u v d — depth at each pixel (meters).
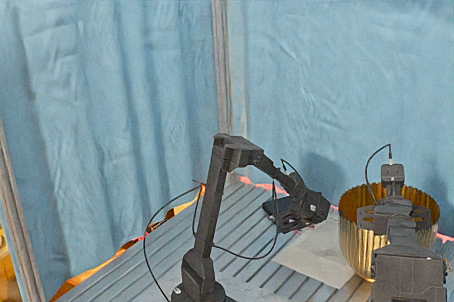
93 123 1.392
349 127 1.594
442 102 1.419
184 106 1.669
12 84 1.184
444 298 0.701
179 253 1.542
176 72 1.610
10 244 1.264
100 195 1.452
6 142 1.144
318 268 1.449
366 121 1.568
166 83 1.602
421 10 1.362
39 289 1.298
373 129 1.559
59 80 1.274
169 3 1.526
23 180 1.247
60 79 1.275
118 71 1.417
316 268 1.449
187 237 1.612
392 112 1.506
